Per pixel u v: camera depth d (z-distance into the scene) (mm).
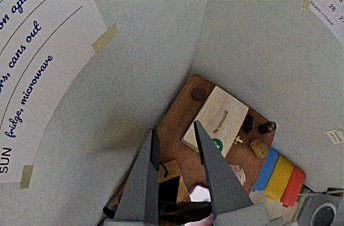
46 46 64
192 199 513
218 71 576
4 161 52
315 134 441
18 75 51
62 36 73
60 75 95
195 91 607
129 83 234
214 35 405
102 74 156
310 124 428
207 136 95
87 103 158
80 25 82
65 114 128
